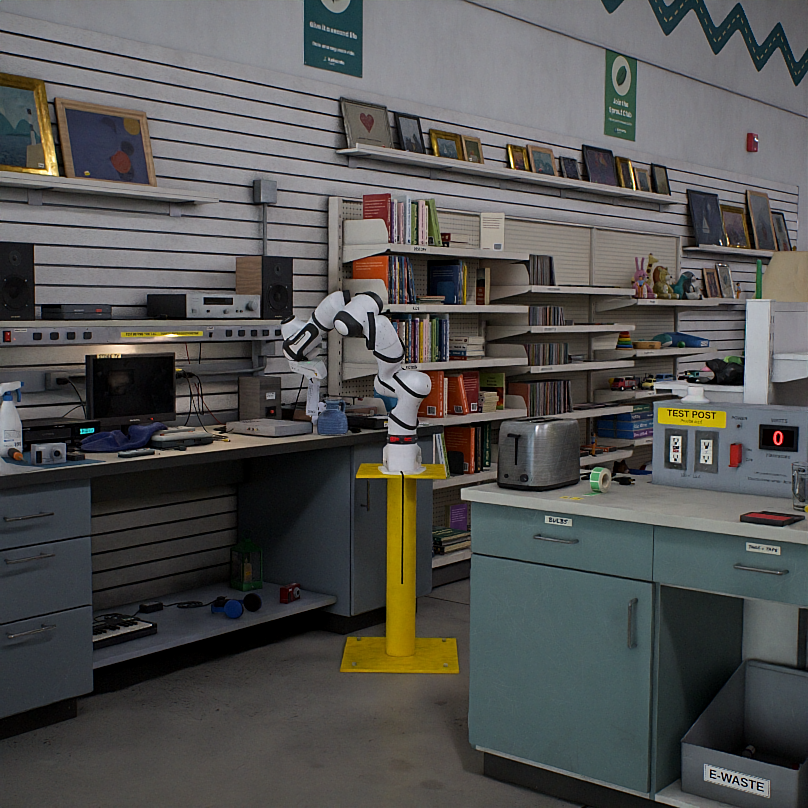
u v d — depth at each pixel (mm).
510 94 6940
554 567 3292
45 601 3834
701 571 3016
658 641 3127
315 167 5692
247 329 4967
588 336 7644
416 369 5770
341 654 4792
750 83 9496
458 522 6344
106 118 4733
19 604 3760
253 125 5368
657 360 8401
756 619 3518
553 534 3286
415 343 5803
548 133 7239
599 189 7468
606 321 7818
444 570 5978
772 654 3493
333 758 3684
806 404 3819
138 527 5010
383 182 6082
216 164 5229
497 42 6811
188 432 4514
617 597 3172
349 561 5003
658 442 3540
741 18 9296
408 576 4699
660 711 3156
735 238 9251
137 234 4904
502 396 6522
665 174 8387
